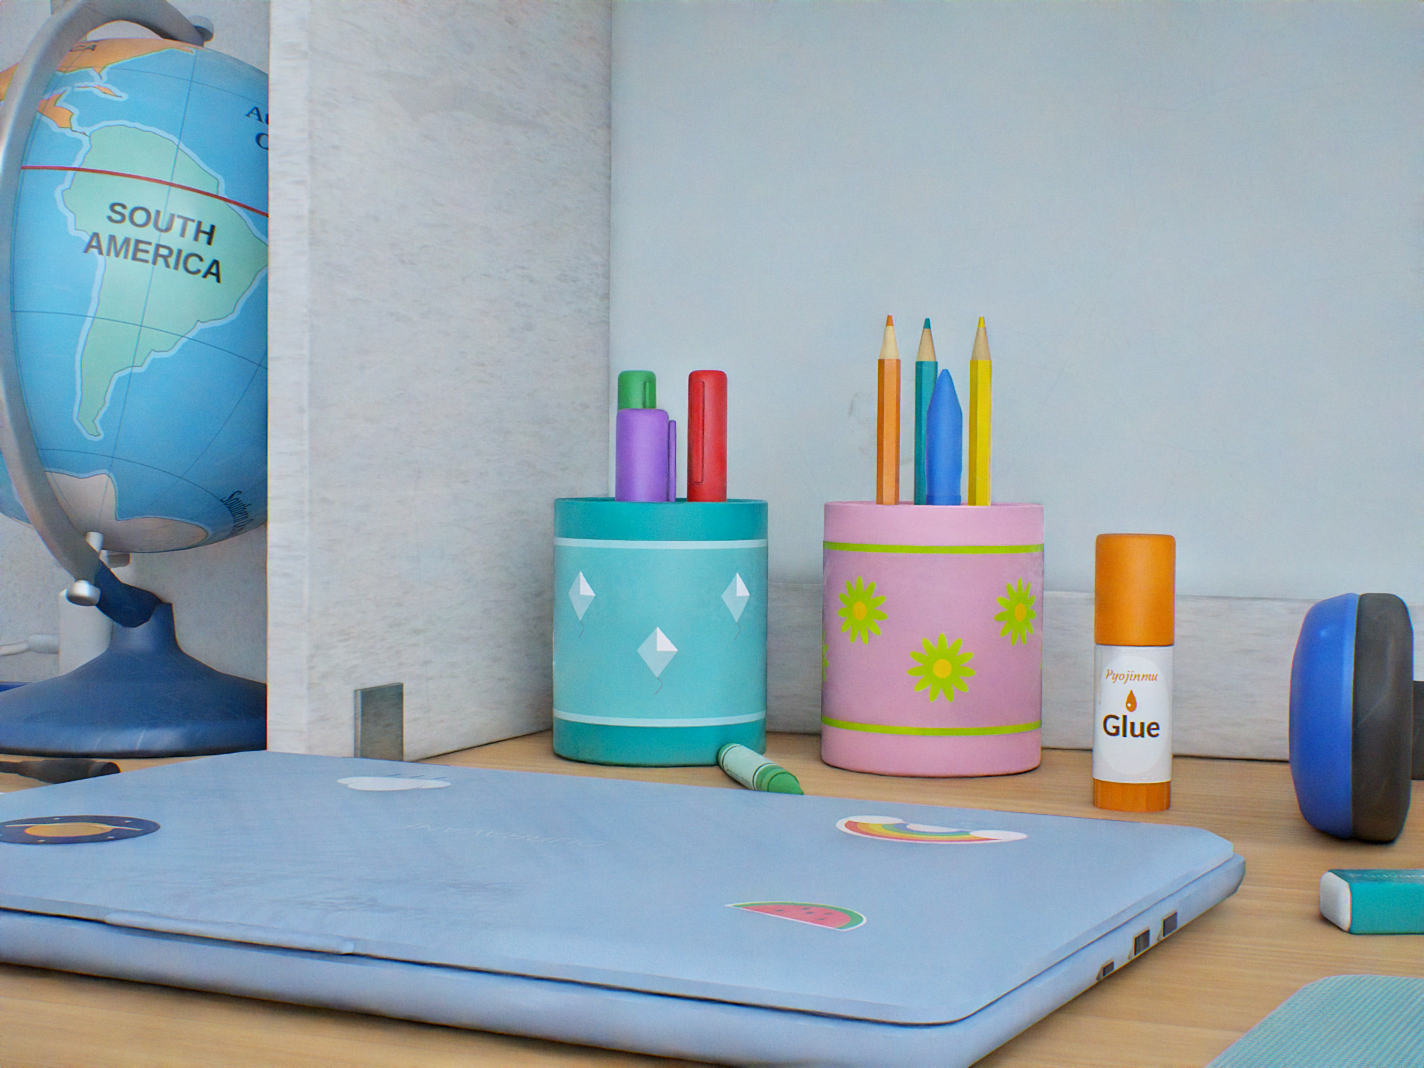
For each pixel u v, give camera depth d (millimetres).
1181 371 893
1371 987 491
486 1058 436
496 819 579
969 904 475
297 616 777
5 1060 431
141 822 568
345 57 791
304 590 776
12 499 865
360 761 684
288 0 772
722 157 965
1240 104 881
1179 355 893
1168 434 896
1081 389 908
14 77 817
